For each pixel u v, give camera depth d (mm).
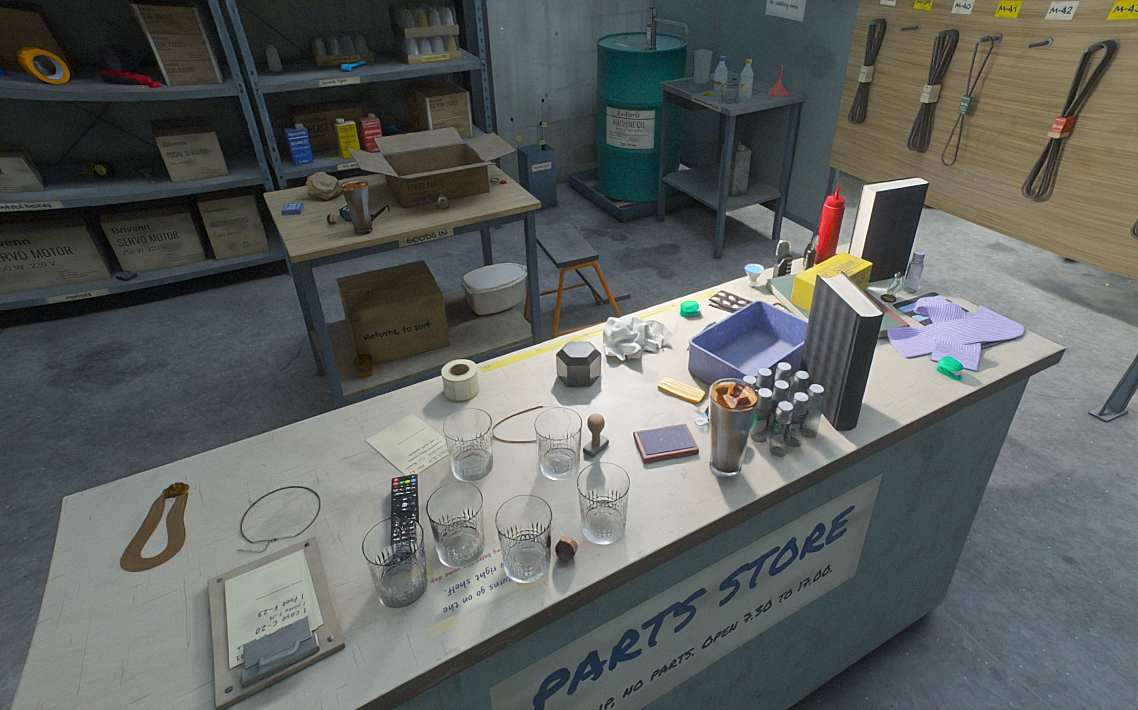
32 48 3060
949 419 1495
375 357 2697
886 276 1809
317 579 1032
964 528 1840
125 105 3555
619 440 1297
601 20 4609
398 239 2362
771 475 1222
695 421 1341
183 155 3380
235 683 908
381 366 2708
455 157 2797
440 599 1015
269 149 3482
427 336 2757
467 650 953
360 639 965
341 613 999
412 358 2752
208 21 3560
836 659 1788
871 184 1708
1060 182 2762
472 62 3796
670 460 1253
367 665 934
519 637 1000
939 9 3000
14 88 2996
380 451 1274
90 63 3445
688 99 3796
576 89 4735
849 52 3461
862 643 1834
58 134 3505
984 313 1658
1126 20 2522
